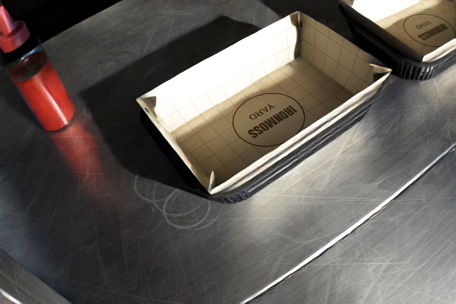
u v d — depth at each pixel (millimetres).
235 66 518
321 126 432
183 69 587
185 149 488
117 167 493
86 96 588
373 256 371
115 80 599
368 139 458
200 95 510
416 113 470
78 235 439
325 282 364
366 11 570
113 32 685
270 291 368
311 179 438
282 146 402
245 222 419
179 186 461
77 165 505
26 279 167
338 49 497
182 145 492
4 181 510
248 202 434
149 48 634
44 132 556
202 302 371
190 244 413
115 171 489
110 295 388
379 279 355
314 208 416
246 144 476
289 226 408
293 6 645
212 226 422
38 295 170
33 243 440
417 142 443
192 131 503
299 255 387
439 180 407
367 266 366
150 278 395
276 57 542
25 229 454
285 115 495
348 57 487
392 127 463
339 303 348
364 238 385
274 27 523
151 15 697
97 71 621
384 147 448
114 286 394
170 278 392
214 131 496
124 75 602
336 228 397
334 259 377
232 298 370
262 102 515
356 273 364
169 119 502
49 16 2364
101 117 553
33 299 161
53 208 468
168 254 409
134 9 722
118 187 473
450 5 590
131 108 554
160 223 434
